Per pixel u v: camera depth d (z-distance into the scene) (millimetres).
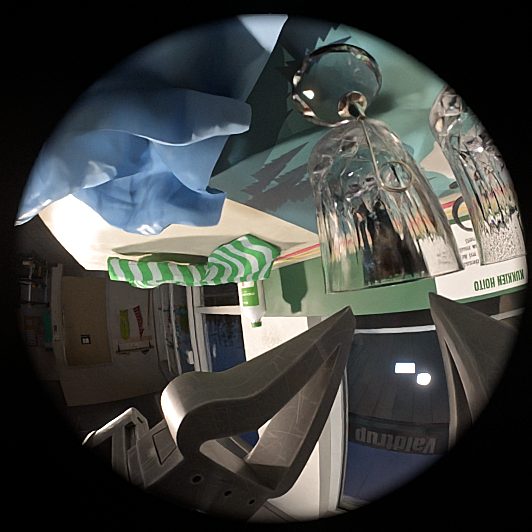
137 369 2628
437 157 81
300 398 50
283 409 50
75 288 2103
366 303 343
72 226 110
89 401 1679
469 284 193
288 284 508
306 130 73
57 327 1673
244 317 700
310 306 449
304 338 54
